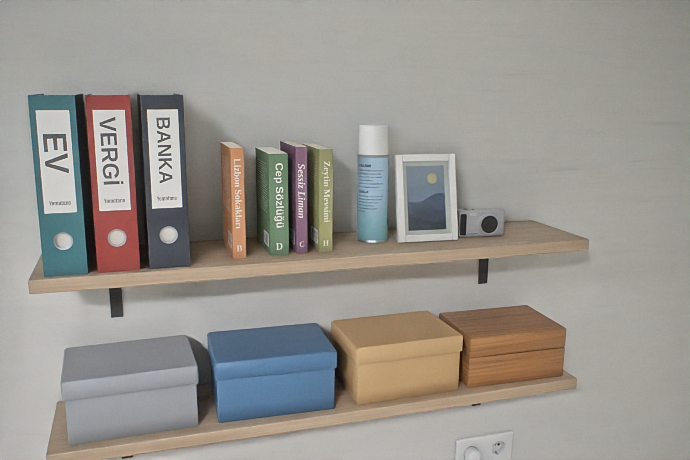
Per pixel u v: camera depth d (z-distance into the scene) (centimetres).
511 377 148.3
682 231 180.1
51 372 136.9
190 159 136.7
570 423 181.8
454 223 141.4
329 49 140.8
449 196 141.7
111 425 122.9
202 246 135.3
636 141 169.4
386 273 155.5
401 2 143.5
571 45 158.1
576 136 163.7
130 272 116.4
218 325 145.7
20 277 131.3
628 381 185.1
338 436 160.5
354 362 136.3
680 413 193.8
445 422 169.1
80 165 112.7
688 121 173.2
